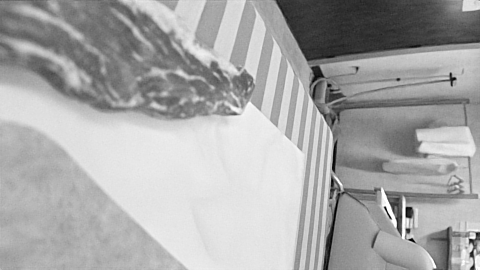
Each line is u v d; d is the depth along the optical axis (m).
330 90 3.179
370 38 2.509
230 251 0.145
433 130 2.939
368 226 0.373
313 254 0.276
